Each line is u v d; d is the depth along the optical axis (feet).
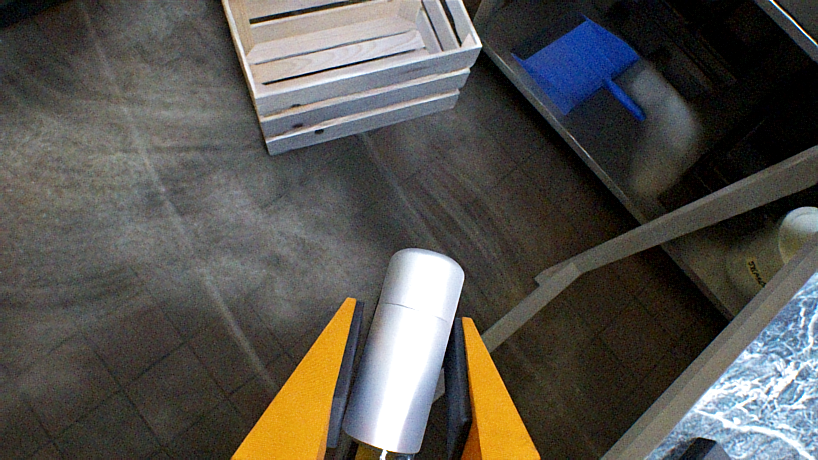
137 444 3.246
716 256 3.702
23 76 3.812
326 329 0.334
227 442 3.333
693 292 4.213
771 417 0.802
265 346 3.543
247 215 3.787
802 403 0.818
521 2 4.085
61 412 3.228
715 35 4.123
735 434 0.784
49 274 3.448
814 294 0.881
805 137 3.361
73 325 3.383
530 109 4.468
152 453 3.245
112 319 3.432
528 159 4.319
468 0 4.702
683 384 0.937
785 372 0.828
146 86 3.948
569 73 3.944
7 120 3.699
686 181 3.398
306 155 4.001
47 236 3.516
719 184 3.191
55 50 3.911
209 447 3.308
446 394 0.353
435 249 3.952
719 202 2.096
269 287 3.663
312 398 0.271
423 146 4.192
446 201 4.084
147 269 3.561
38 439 3.166
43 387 3.251
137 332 3.435
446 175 4.150
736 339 0.879
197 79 4.035
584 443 3.710
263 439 0.239
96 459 3.186
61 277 3.455
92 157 3.723
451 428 0.313
